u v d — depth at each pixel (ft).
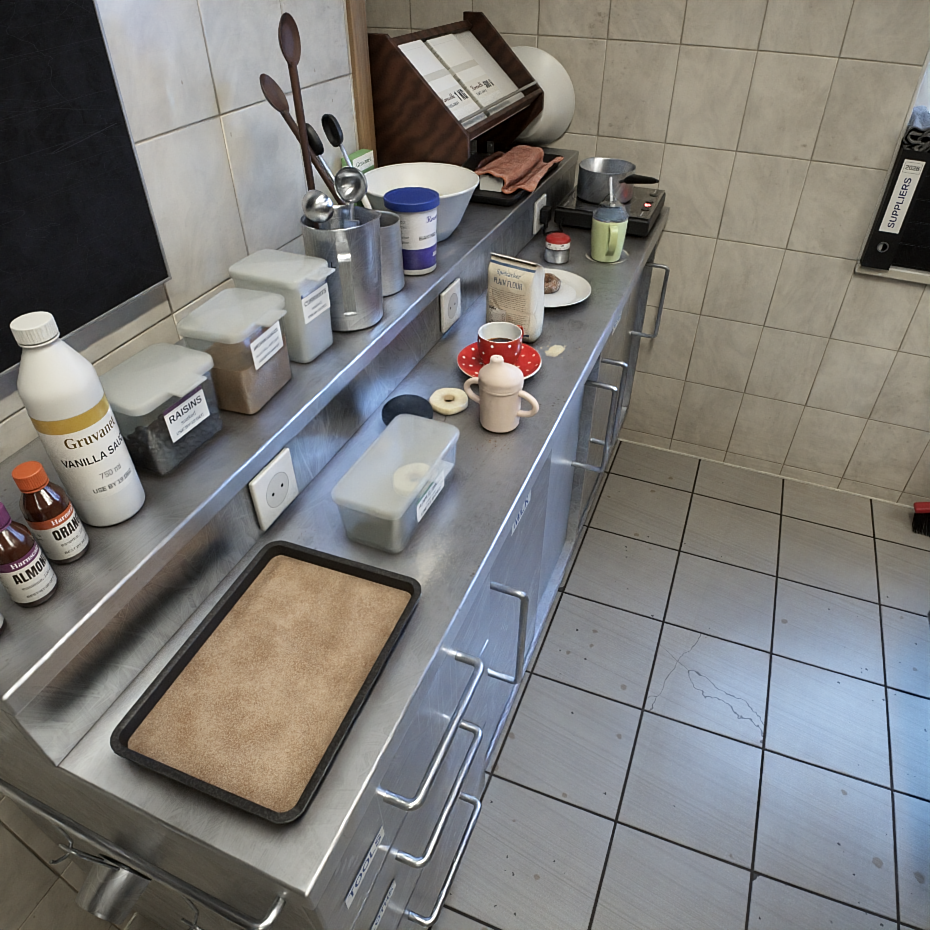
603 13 5.807
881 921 4.302
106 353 3.141
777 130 5.843
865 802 4.932
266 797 2.068
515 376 3.415
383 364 3.729
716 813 4.892
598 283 5.103
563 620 6.288
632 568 6.791
